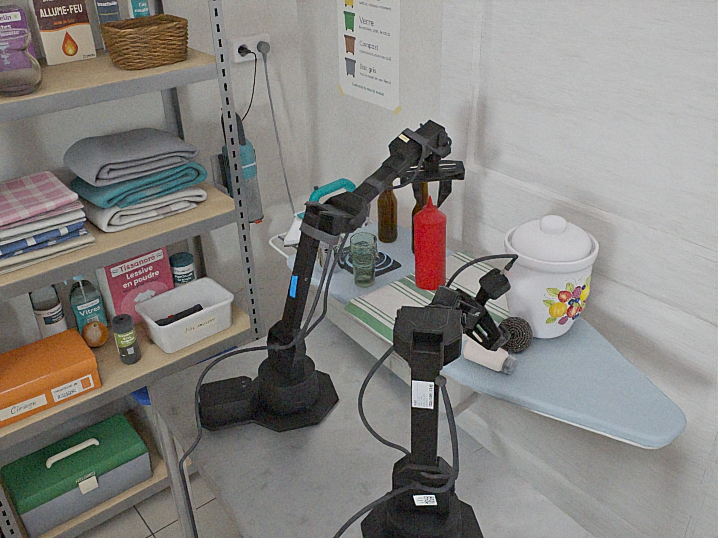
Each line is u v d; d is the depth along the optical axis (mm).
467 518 1219
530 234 1446
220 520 2218
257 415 1464
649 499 1789
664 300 1550
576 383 1408
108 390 1983
